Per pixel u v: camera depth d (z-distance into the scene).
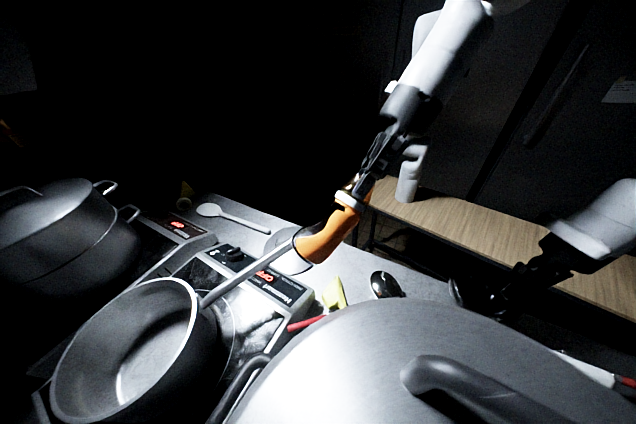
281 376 0.163
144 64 2.166
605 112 0.986
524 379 0.148
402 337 0.174
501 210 1.491
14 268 0.366
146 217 0.704
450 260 1.560
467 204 0.974
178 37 2.398
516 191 1.371
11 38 0.922
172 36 2.346
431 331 0.176
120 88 2.088
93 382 0.323
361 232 1.834
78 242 0.425
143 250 0.579
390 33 1.204
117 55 2.007
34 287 0.398
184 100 2.633
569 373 0.151
